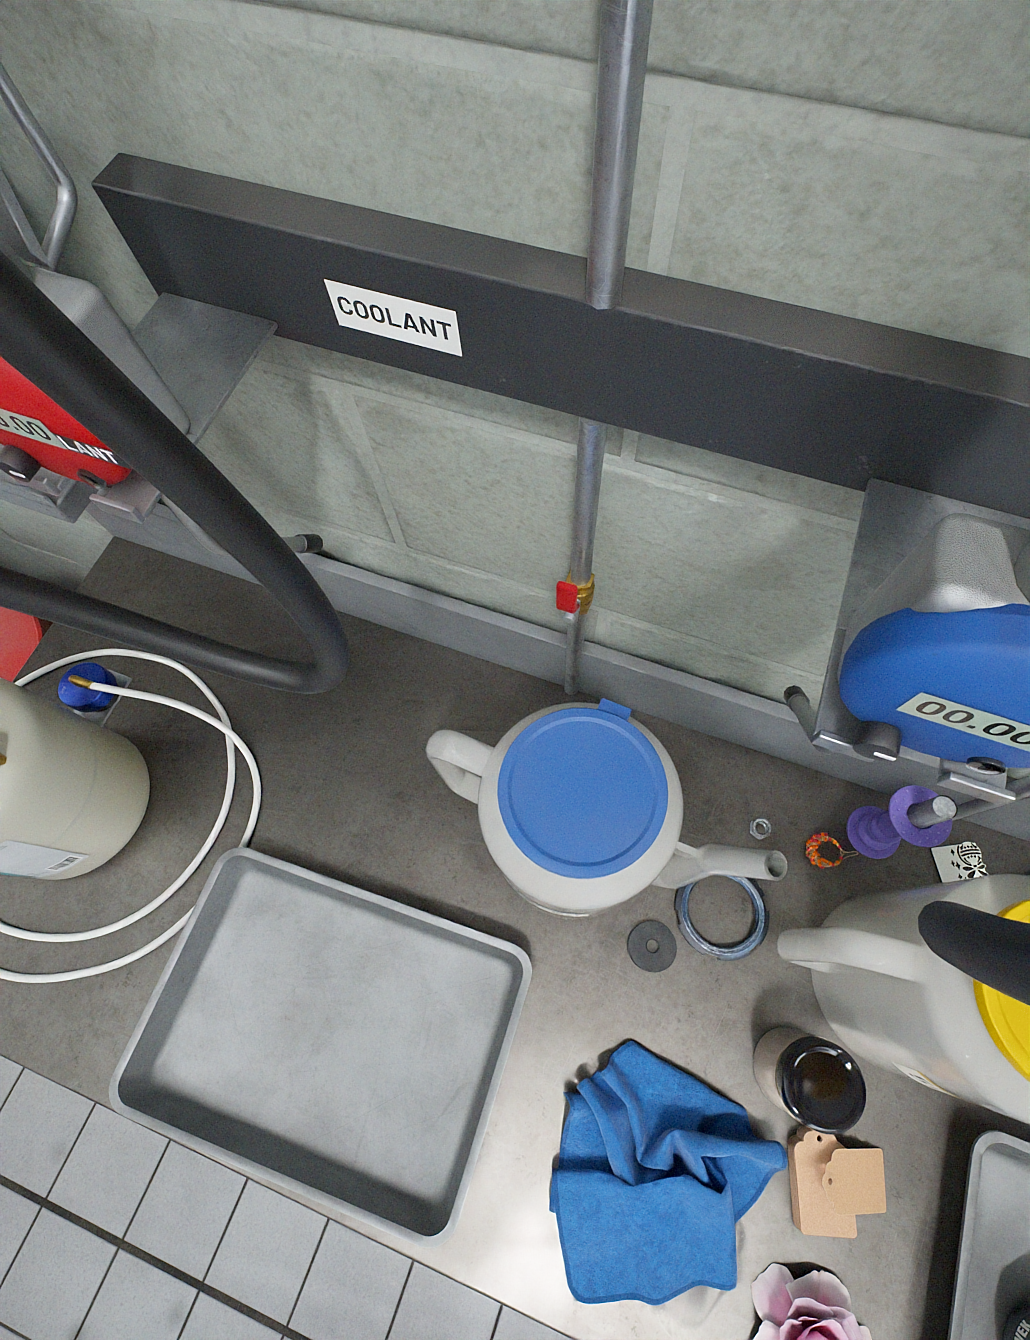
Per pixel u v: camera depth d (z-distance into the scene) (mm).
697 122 274
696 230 312
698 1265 610
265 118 339
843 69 243
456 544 664
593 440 413
